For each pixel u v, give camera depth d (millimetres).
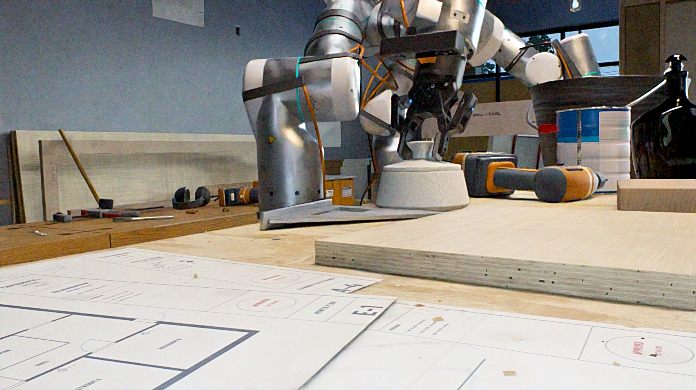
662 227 441
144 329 264
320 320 271
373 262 393
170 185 4630
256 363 216
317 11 6572
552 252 347
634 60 5198
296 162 987
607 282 300
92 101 4196
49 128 3922
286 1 6091
